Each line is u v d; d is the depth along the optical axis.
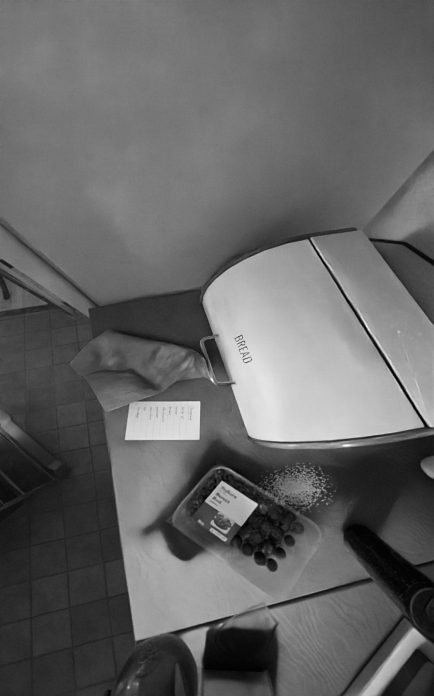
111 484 1.144
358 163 0.308
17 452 1.050
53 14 0.154
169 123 0.225
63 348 1.408
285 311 0.319
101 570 1.021
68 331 1.451
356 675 0.299
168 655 0.217
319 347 0.292
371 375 0.269
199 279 0.518
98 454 1.193
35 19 0.154
